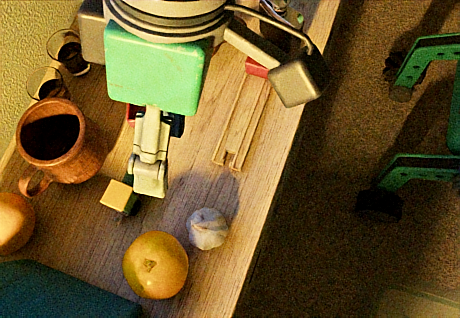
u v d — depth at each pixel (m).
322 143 1.253
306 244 1.176
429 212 1.174
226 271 0.564
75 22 0.691
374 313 1.106
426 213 1.174
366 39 1.335
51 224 0.600
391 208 1.086
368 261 1.151
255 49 0.242
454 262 1.133
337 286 1.139
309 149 1.251
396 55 1.207
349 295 1.131
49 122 0.587
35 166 0.545
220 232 0.544
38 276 0.519
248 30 0.245
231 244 0.573
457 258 1.135
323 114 1.277
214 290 0.559
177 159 0.613
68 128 0.618
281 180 0.875
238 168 0.590
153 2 0.211
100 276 0.575
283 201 1.214
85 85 0.657
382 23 1.347
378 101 1.275
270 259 1.173
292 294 1.143
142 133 0.283
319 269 1.155
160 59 0.232
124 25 0.225
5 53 0.599
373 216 1.121
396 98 1.222
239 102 0.620
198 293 0.559
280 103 0.624
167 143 0.289
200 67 0.233
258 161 0.602
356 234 1.173
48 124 0.589
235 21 0.244
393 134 1.244
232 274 0.562
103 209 0.600
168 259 0.507
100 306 0.517
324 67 0.247
